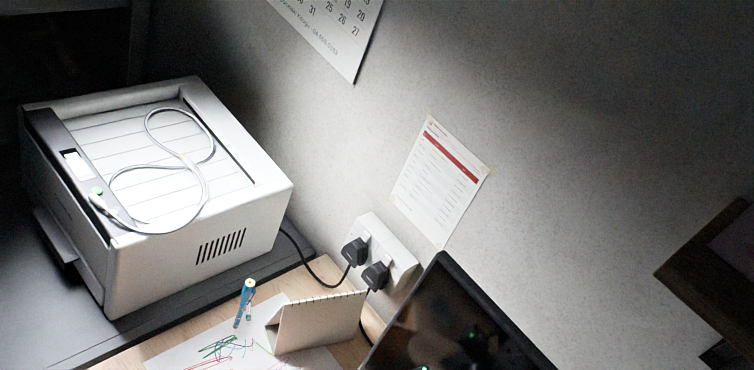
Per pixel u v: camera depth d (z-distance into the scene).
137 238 1.019
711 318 0.589
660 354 0.886
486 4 0.914
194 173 1.188
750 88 0.712
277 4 1.241
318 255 1.412
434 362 0.947
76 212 1.079
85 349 1.085
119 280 1.056
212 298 1.237
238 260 1.291
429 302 0.925
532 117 0.914
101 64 1.928
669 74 0.766
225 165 1.243
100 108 1.221
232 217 1.155
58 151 1.087
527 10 0.871
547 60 0.872
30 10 1.430
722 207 0.769
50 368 1.046
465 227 1.071
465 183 1.040
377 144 1.165
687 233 0.808
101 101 1.212
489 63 0.939
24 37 1.839
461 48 0.967
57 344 1.076
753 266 0.623
